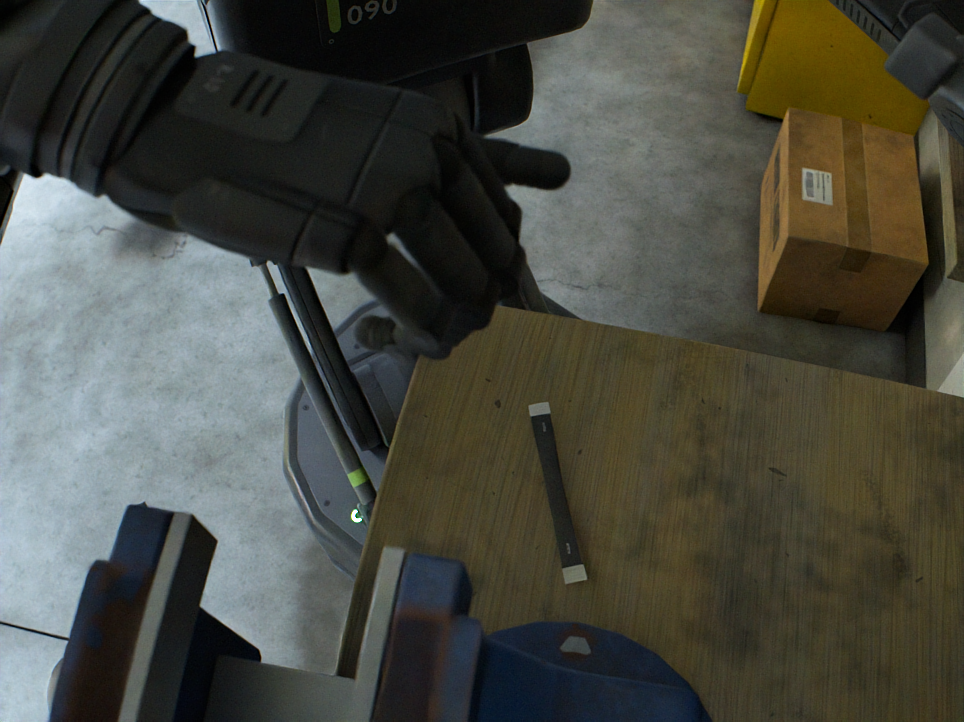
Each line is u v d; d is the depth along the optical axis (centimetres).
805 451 50.0
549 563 42.5
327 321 90.8
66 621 100.1
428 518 41.2
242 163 18.7
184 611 23.9
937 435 53.5
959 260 63.1
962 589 49.7
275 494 120.3
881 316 166.7
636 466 46.1
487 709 27.7
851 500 49.7
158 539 23.1
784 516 47.9
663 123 177.0
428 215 22.2
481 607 40.4
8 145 14.8
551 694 31.3
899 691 46.0
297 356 90.5
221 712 27.4
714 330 159.2
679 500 46.2
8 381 107.8
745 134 183.3
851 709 44.7
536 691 30.4
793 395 51.2
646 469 46.2
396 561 25.8
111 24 15.2
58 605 100.3
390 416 97.6
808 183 150.0
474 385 44.8
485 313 25.5
